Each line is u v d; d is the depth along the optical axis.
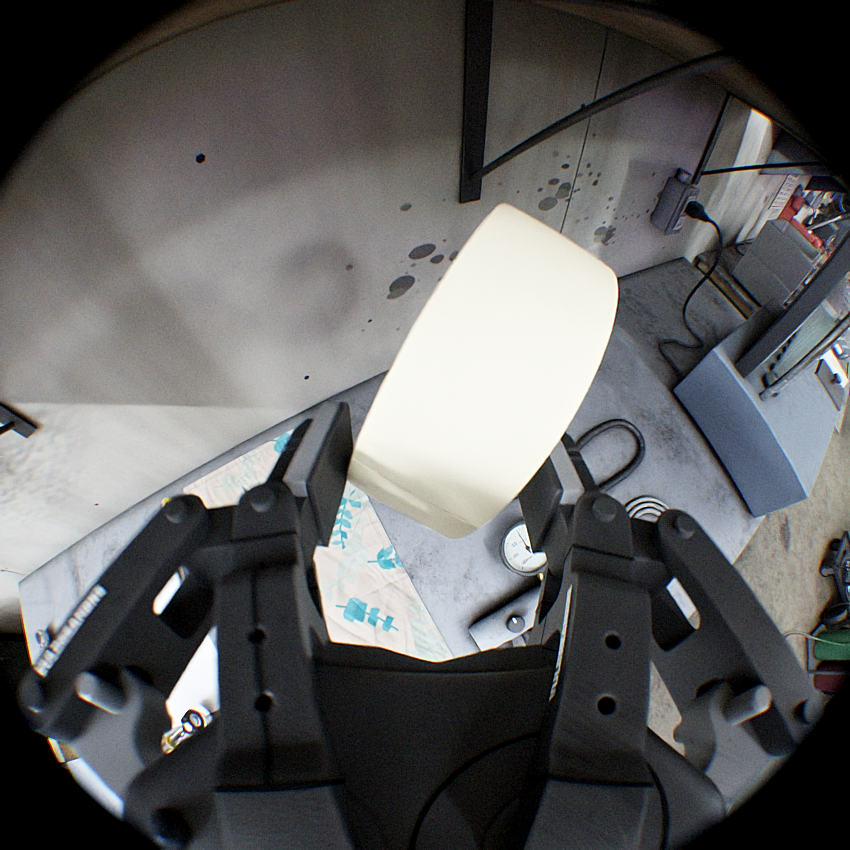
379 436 0.076
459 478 0.076
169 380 0.302
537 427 0.067
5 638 0.422
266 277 0.278
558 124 0.156
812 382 0.336
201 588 0.061
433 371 0.067
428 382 0.068
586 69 0.187
